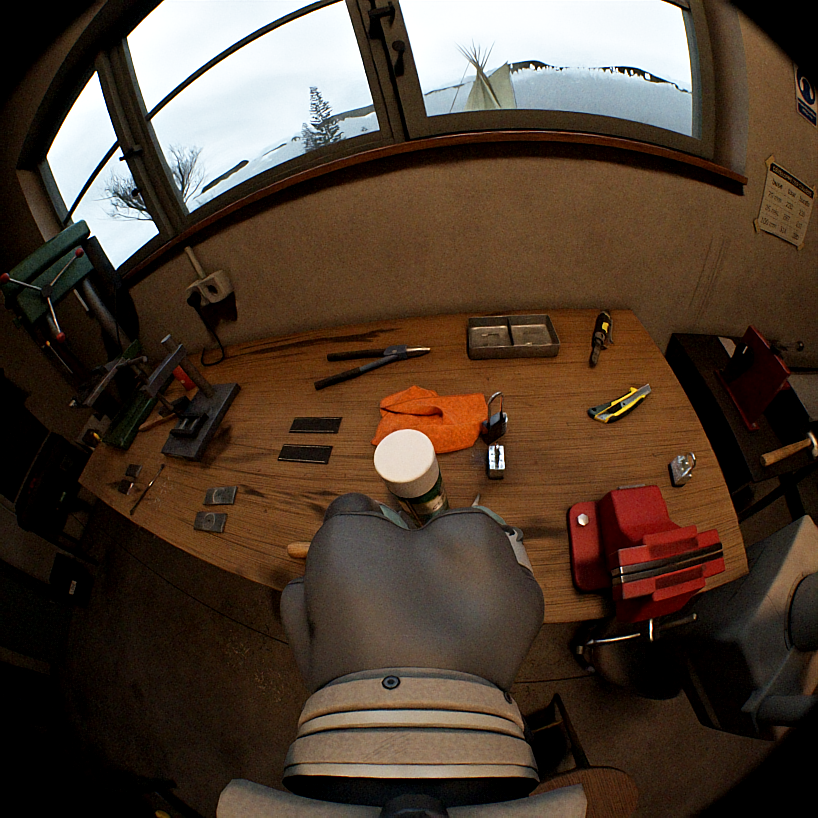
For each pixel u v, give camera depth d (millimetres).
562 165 419
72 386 1533
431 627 59
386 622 59
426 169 478
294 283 726
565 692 615
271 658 870
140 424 732
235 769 399
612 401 452
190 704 630
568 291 644
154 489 538
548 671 698
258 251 650
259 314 819
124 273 780
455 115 435
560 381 526
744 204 295
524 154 420
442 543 84
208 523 449
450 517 92
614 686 561
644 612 184
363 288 724
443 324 725
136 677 656
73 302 777
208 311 820
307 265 680
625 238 500
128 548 1313
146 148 438
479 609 66
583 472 396
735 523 247
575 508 351
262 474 516
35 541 855
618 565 207
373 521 91
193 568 1206
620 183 408
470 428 468
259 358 813
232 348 913
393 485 263
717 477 308
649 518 260
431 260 643
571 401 489
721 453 1017
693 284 520
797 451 277
